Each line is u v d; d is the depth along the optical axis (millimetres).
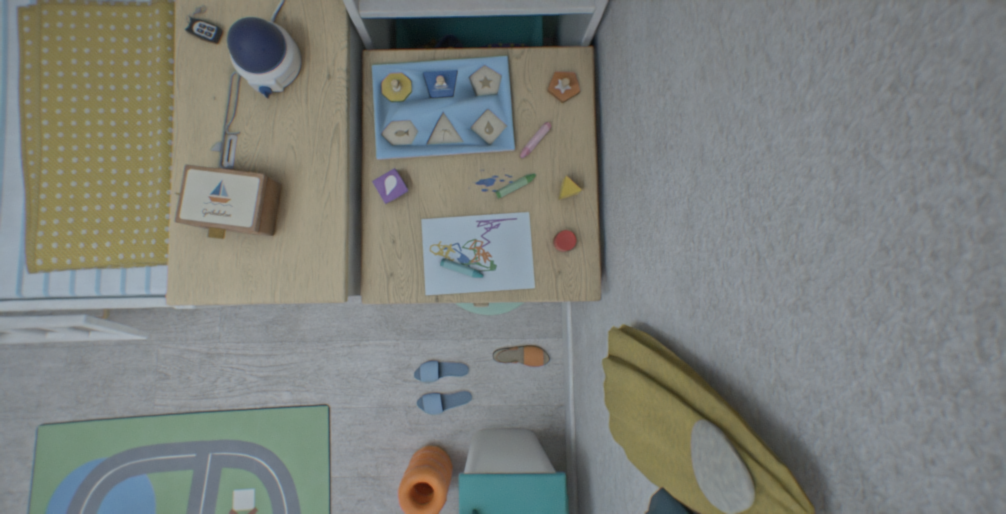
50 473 1361
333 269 843
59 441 1368
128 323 1400
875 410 304
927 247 268
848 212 320
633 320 764
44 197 1005
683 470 488
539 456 1109
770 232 402
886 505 301
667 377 535
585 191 910
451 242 903
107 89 1026
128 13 1037
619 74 823
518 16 1212
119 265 1006
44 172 1009
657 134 650
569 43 1108
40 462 1364
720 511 418
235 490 1348
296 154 863
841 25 327
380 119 917
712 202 499
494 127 918
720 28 482
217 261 847
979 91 245
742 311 446
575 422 1265
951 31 258
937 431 268
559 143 919
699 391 462
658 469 553
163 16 1017
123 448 1363
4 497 1363
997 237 237
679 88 578
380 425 1364
